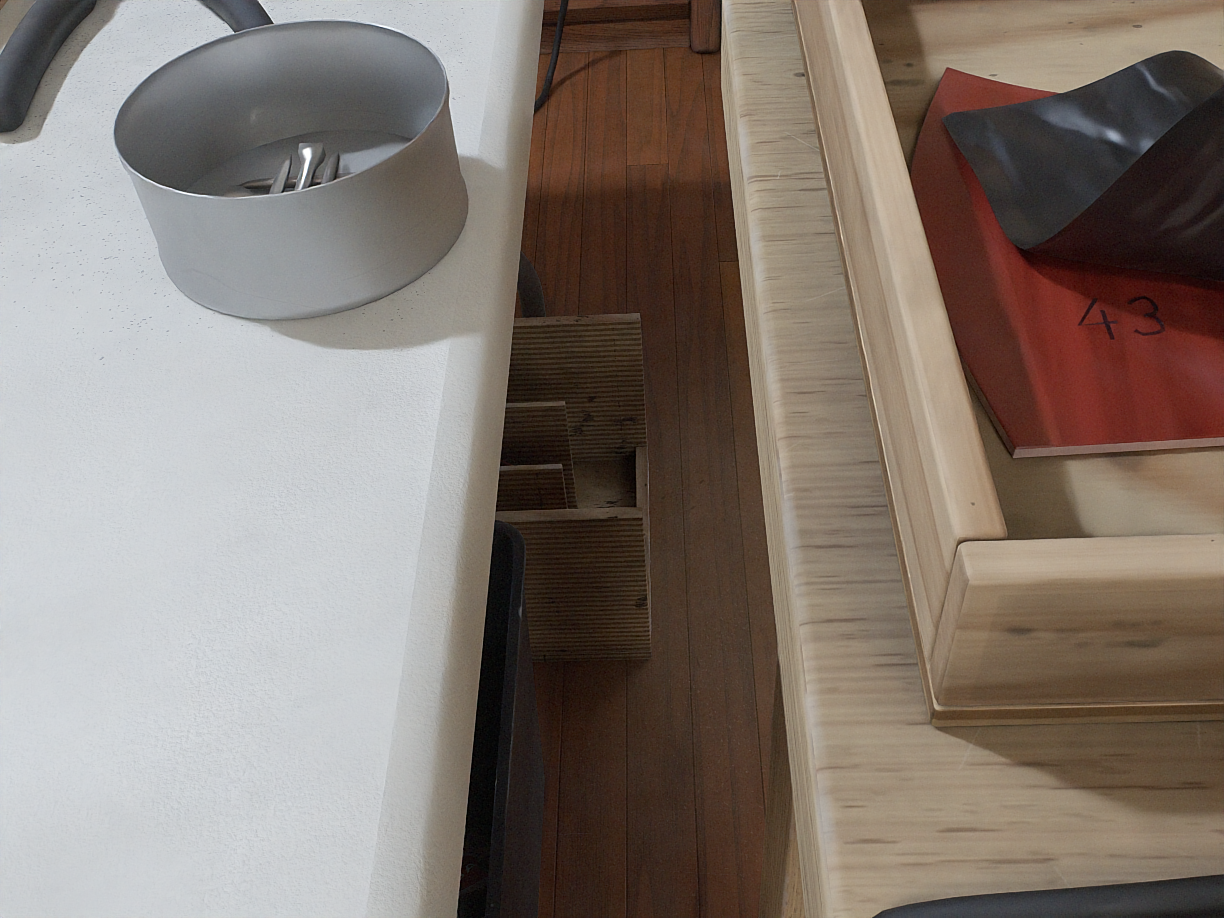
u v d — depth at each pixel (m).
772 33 0.360
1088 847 0.186
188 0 0.442
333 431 0.286
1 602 0.257
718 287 1.470
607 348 1.157
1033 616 0.178
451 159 0.323
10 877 0.215
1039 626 0.180
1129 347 0.247
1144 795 0.191
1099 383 0.241
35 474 0.282
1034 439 0.232
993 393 0.241
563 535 0.986
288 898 0.209
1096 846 0.186
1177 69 0.294
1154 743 0.197
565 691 1.097
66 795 0.225
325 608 0.251
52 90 0.403
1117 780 0.193
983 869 0.185
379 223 0.304
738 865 0.977
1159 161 0.227
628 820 1.009
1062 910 0.171
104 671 0.243
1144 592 0.174
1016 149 0.290
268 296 0.309
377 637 0.245
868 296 0.247
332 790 0.222
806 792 0.207
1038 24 0.343
